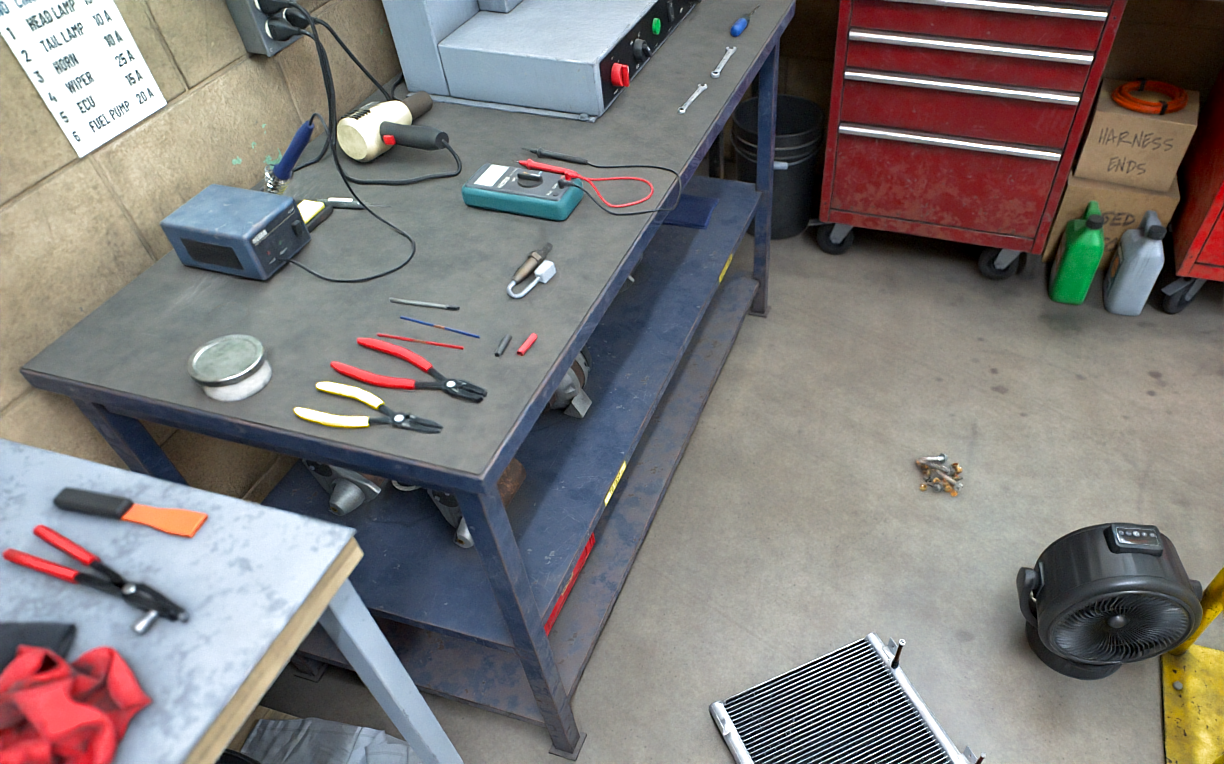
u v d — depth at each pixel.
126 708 0.762
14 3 1.005
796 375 2.358
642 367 1.767
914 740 1.619
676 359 1.786
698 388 2.141
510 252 1.242
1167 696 1.692
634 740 1.653
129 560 0.877
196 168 1.296
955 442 2.178
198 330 1.130
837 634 1.805
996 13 2.034
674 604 1.861
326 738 1.431
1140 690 1.708
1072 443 2.169
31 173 1.067
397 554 1.452
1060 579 1.561
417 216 1.311
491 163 1.418
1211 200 2.219
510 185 1.294
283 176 1.229
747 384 2.336
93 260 1.170
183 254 1.194
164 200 1.255
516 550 1.155
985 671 1.742
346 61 1.550
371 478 1.498
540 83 1.498
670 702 1.706
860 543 1.966
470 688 1.593
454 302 1.163
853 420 2.237
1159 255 2.349
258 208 1.180
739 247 2.782
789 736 1.628
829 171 2.466
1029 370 2.359
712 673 1.748
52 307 1.130
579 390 1.647
